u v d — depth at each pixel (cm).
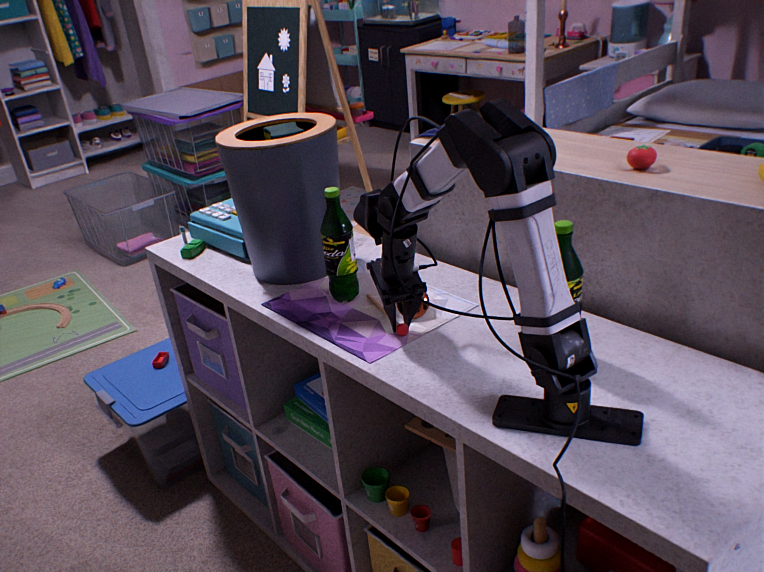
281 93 353.6
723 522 88.4
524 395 114.7
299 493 176.0
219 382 193.3
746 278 112.6
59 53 512.2
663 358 118.5
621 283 130.5
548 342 99.7
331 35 592.9
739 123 297.4
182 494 224.2
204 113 377.9
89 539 212.8
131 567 201.2
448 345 130.1
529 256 97.8
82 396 280.4
